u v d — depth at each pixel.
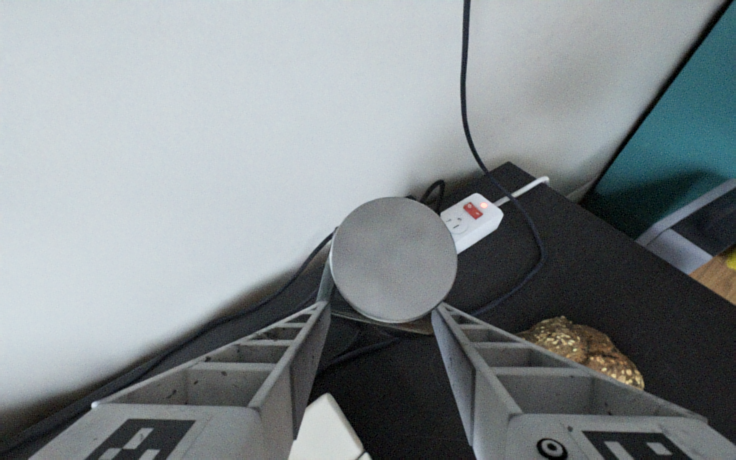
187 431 0.056
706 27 0.758
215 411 0.062
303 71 0.266
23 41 0.168
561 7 0.403
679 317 0.348
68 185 0.223
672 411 0.060
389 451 0.281
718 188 0.674
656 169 0.902
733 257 0.924
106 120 0.211
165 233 0.291
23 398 0.322
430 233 0.099
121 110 0.212
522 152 0.624
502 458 0.063
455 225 0.399
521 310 0.360
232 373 0.079
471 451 0.279
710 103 0.752
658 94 0.893
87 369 0.345
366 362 0.330
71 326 0.299
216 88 0.236
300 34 0.245
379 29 0.280
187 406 0.063
